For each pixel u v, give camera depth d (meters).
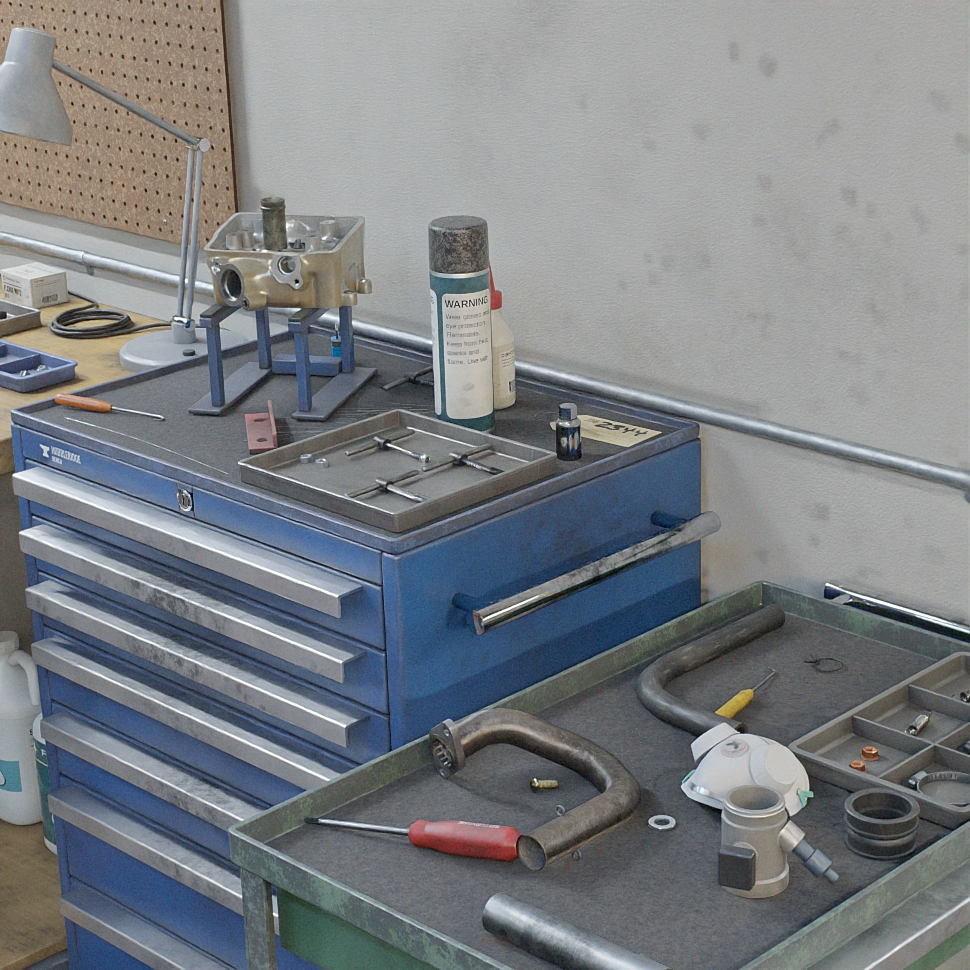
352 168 2.766
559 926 1.696
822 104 2.239
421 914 1.783
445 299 2.404
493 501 2.237
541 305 2.596
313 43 2.757
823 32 2.216
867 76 2.193
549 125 2.511
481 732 1.977
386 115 2.697
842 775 1.951
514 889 1.815
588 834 1.850
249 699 2.324
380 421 2.470
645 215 2.445
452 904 1.796
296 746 2.336
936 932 1.779
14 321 3.067
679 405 2.460
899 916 1.784
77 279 3.258
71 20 3.063
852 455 2.307
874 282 2.252
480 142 2.596
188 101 2.927
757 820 1.770
